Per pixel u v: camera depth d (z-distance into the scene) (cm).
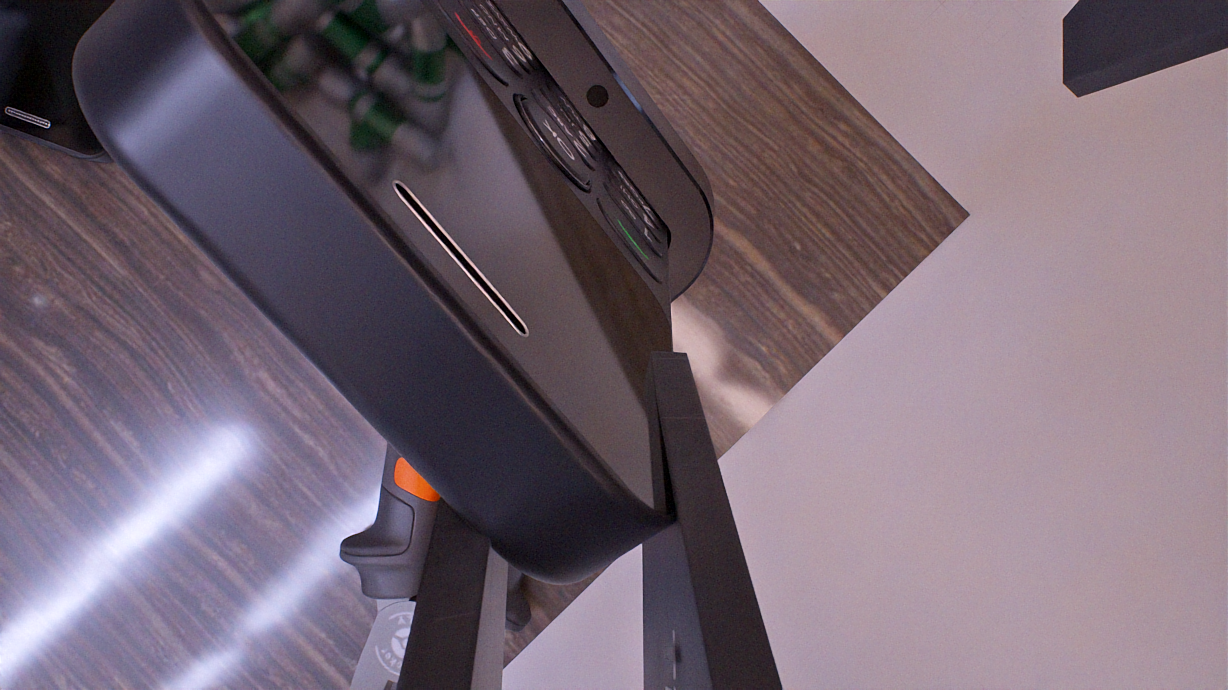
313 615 27.2
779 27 28.1
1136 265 28.0
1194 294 28.0
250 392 27.5
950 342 27.9
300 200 5.4
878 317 27.9
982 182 28.2
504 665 27.1
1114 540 27.6
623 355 8.3
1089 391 27.8
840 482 27.7
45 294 27.6
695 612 5.8
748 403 27.5
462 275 6.0
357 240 5.4
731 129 28.0
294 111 5.3
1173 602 27.5
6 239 27.7
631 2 28.2
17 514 27.3
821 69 28.1
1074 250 28.1
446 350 5.7
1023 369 27.9
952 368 27.9
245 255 5.5
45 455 27.4
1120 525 27.6
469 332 5.7
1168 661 27.4
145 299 27.6
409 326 5.7
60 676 27.1
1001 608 27.5
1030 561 27.6
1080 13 11.0
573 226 9.8
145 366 27.5
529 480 6.1
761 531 27.6
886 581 27.5
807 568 27.5
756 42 28.1
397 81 7.5
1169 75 28.3
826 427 27.8
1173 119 28.3
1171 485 27.7
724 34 28.1
